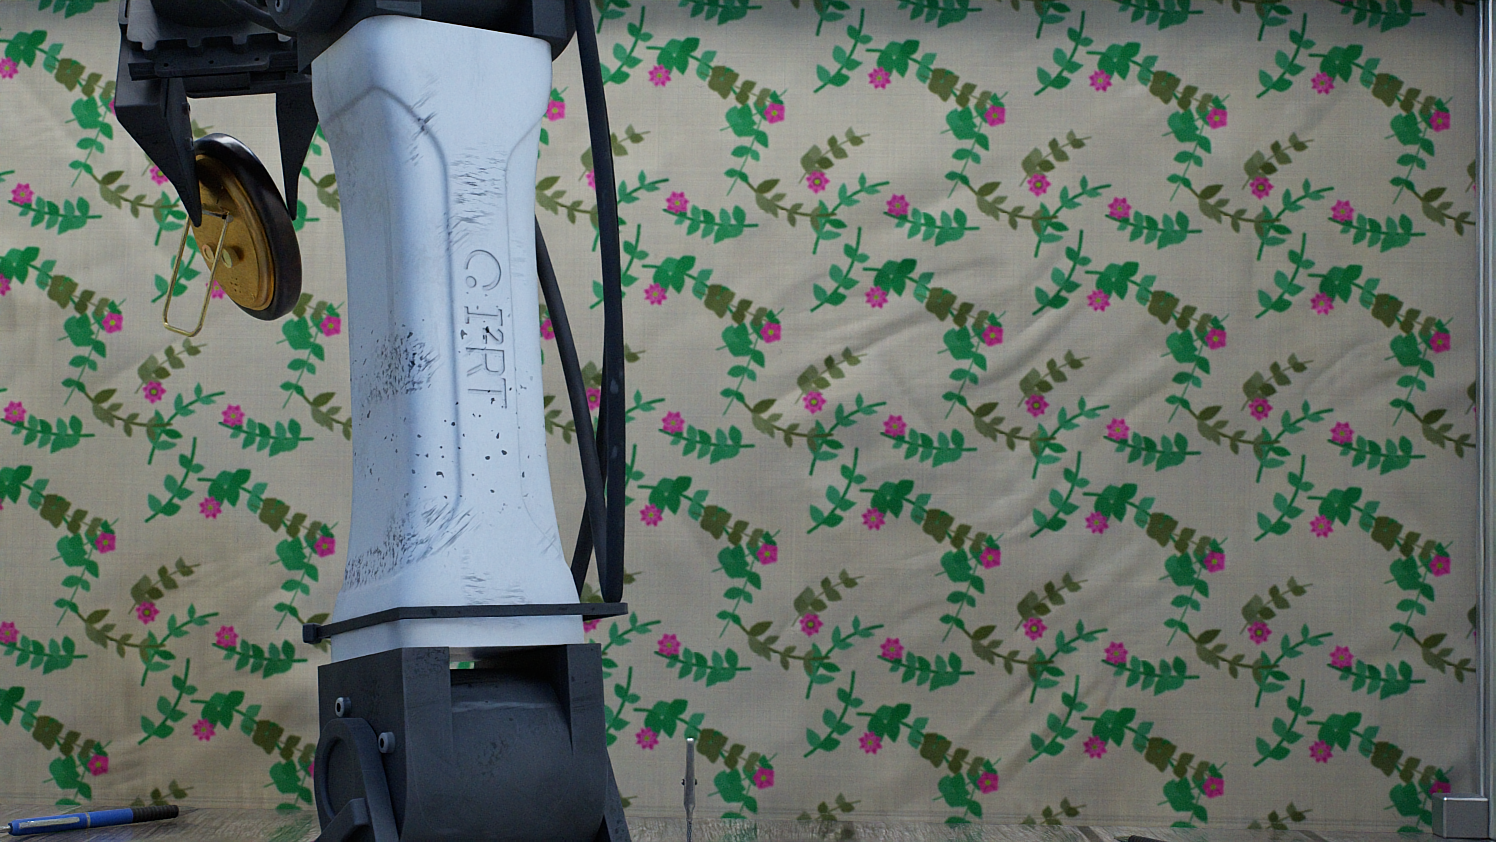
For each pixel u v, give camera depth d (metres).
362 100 0.636
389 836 0.580
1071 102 1.405
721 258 1.405
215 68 0.916
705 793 1.387
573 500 1.399
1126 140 1.403
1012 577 1.390
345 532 1.402
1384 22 1.402
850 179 1.406
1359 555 1.385
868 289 1.402
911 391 1.398
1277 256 1.396
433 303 0.619
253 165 0.975
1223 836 1.342
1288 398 1.391
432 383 0.614
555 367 1.404
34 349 1.414
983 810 1.382
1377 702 1.380
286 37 0.922
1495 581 1.352
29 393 1.412
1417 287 1.393
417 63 0.629
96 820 1.291
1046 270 1.400
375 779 0.587
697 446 1.399
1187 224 1.399
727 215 1.407
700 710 1.390
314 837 1.273
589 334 1.405
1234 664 1.383
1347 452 1.388
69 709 1.400
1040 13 1.408
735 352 1.402
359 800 0.583
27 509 1.408
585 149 1.411
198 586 1.403
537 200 1.410
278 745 1.396
